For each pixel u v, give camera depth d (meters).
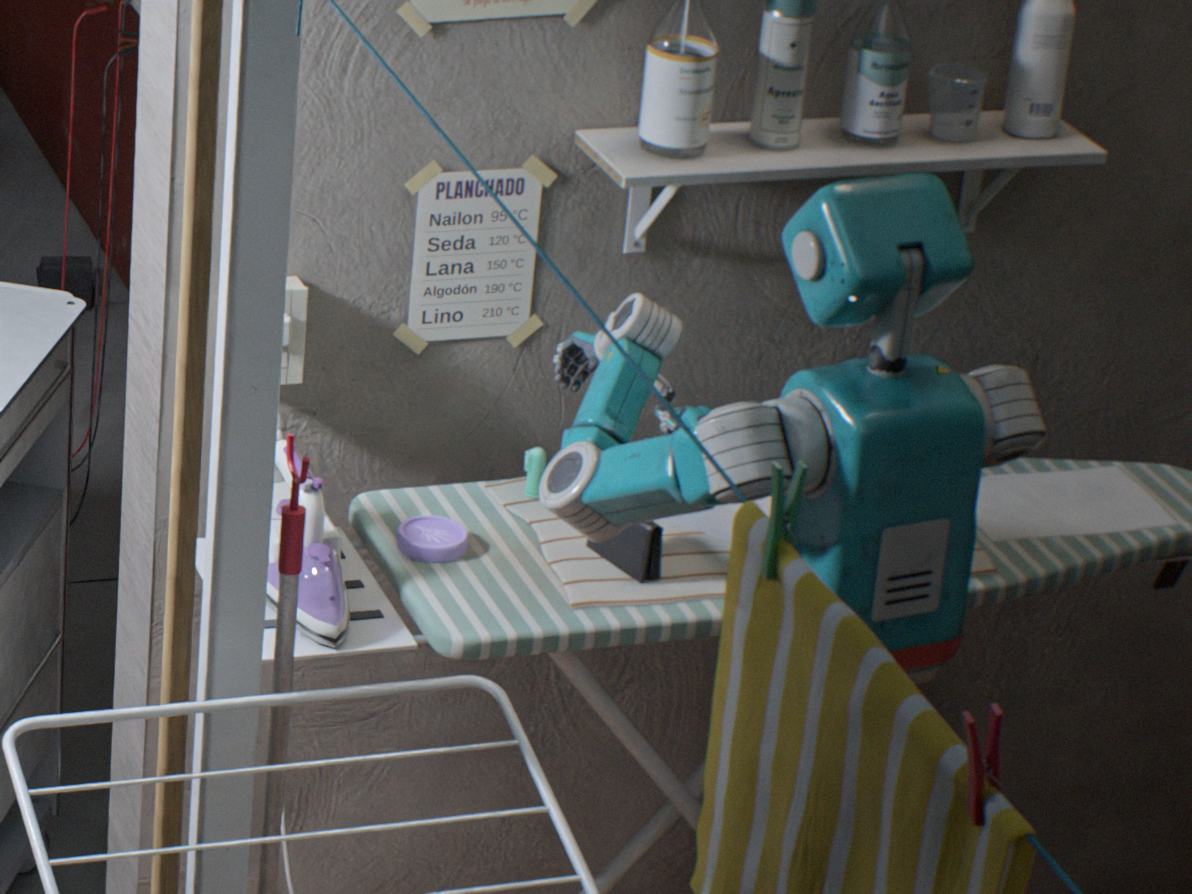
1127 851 4.283
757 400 3.813
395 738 3.921
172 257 3.561
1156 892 4.331
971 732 1.552
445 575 3.485
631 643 3.410
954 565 3.044
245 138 2.765
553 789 4.009
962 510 3.020
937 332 3.825
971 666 4.071
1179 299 3.882
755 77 3.614
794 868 1.793
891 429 2.957
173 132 3.492
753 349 3.779
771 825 1.837
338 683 3.865
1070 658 4.102
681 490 3.037
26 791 2.848
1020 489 3.703
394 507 3.631
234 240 2.814
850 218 2.948
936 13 3.626
